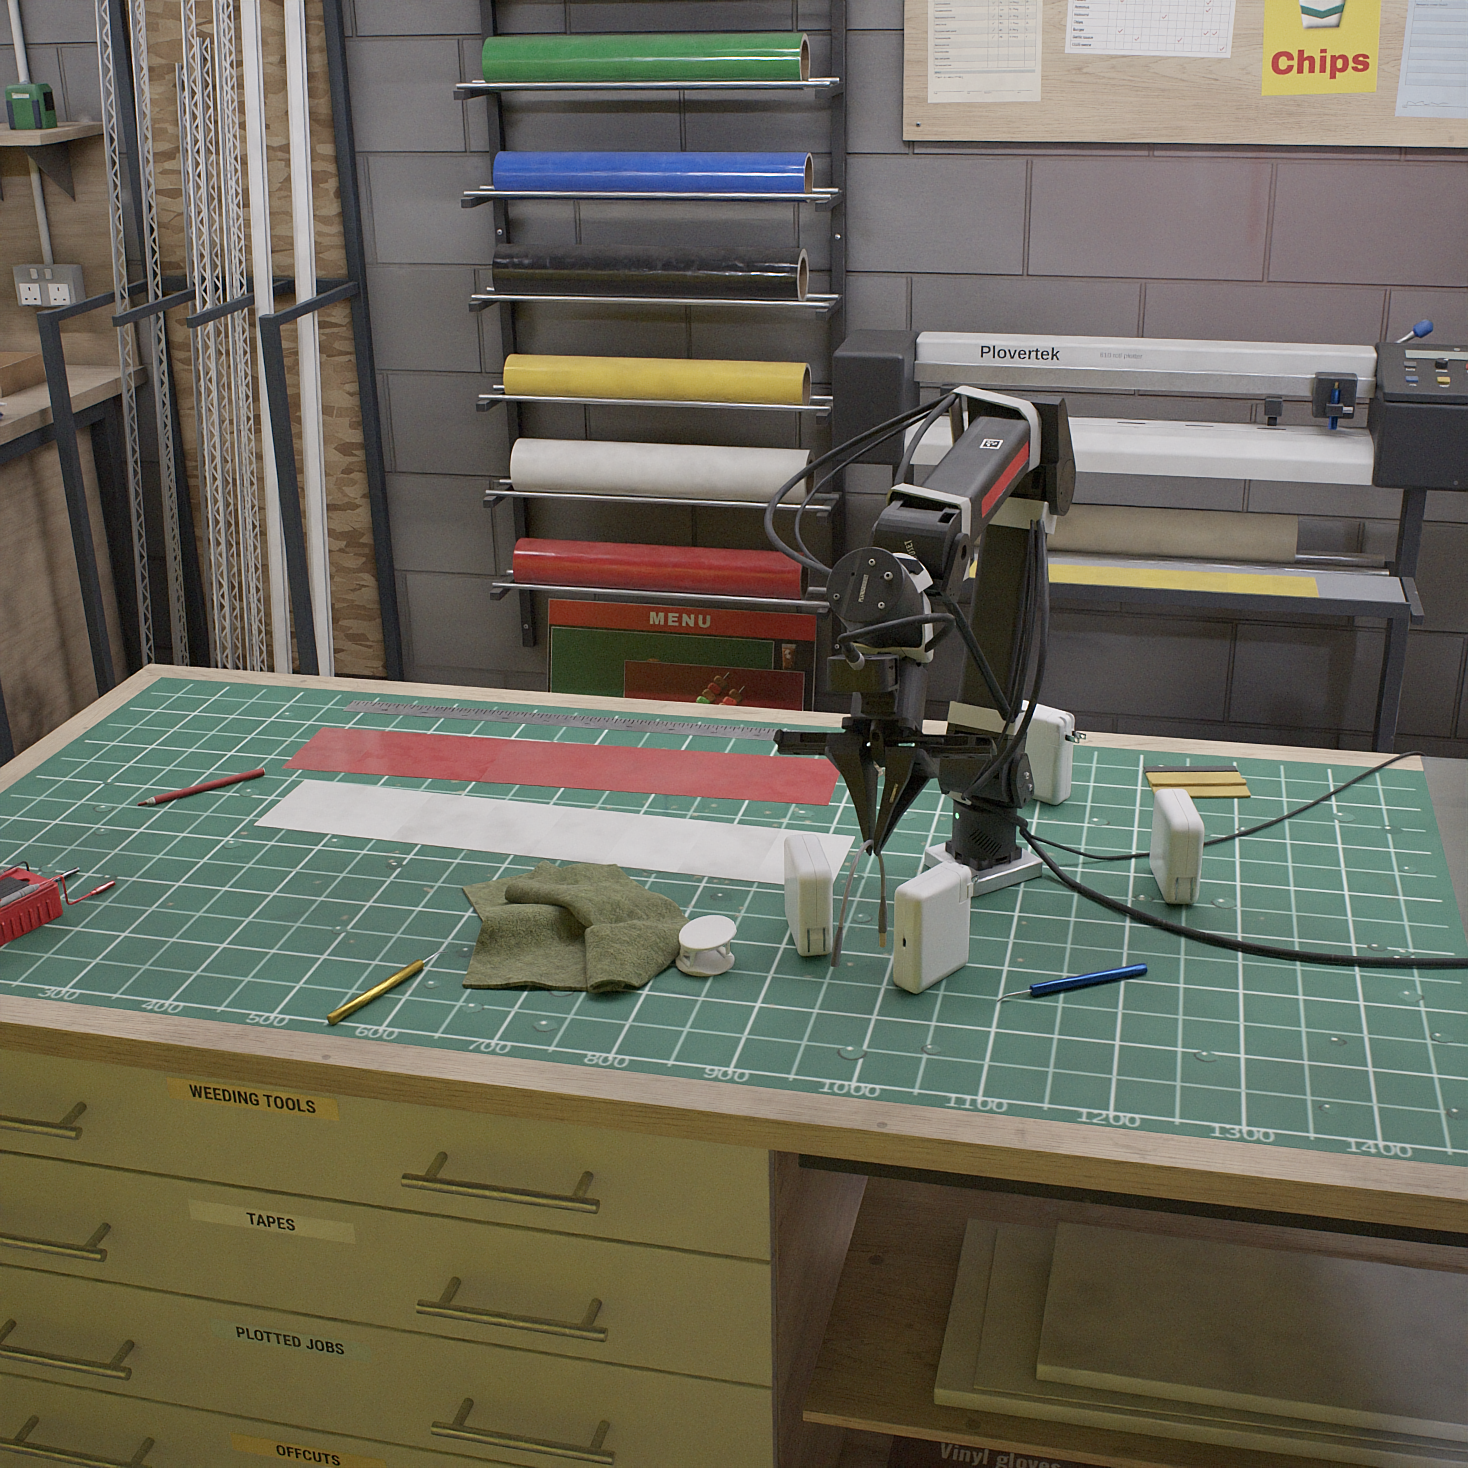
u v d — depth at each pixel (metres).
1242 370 3.229
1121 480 3.652
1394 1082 1.436
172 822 1.909
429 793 1.961
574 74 3.410
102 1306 1.711
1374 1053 1.474
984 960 1.622
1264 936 1.650
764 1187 1.476
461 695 2.218
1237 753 2.020
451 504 4.009
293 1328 1.663
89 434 3.942
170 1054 1.527
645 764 2.020
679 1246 1.520
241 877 1.793
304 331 3.708
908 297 3.607
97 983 1.612
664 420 3.822
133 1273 1.683
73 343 4.051
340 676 4.246
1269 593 3.165
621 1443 1.625
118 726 2.149
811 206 3.580
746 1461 1.599
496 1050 1.504
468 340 3.852
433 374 3.900
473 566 4.056
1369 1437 1.513
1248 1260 1.696
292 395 3.981
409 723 2.141
